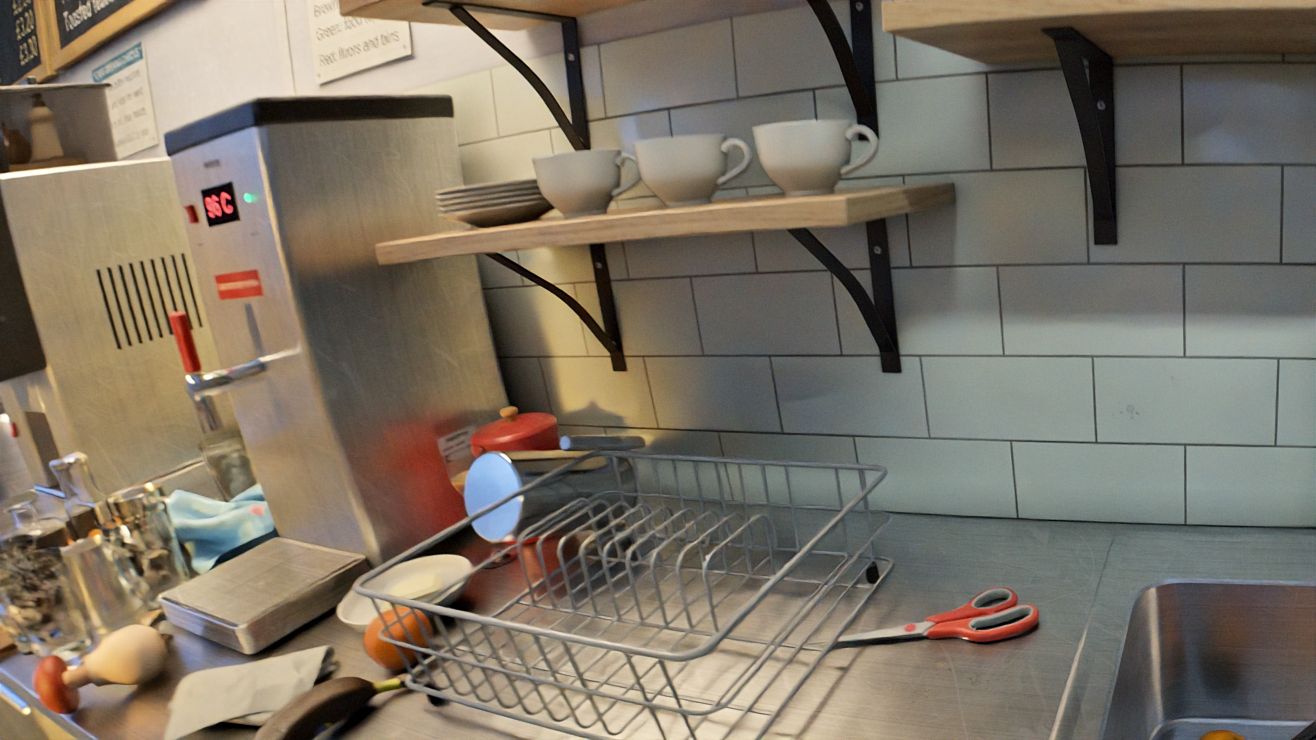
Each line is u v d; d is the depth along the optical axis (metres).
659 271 0.835
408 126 0.696
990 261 0.791
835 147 0.601
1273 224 0.749
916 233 0.790
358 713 0.487
